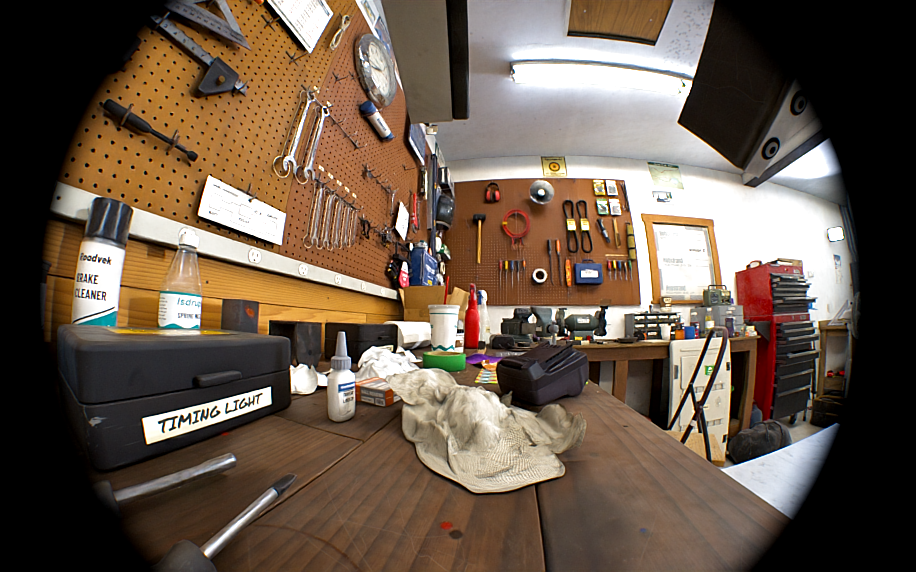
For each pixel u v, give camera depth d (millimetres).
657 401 1726
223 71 293
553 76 1233
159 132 229
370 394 303
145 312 252
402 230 1264
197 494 81
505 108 1673
